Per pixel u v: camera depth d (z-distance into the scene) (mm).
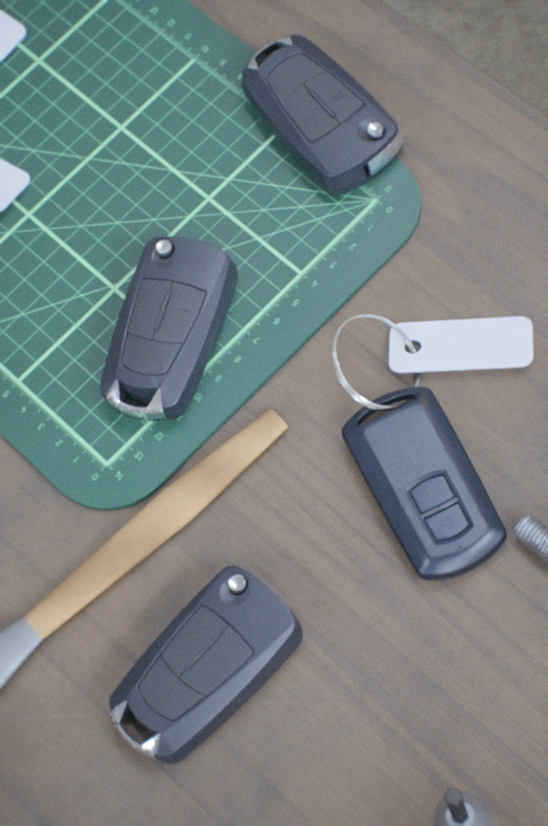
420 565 611
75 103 721
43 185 708
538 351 646
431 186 681
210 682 602
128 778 609
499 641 606
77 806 608
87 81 725
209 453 652
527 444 633
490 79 696
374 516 632
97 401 665
